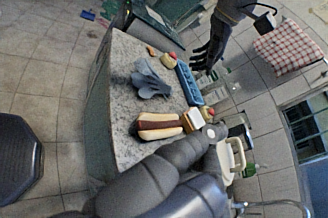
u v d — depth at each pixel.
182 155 0.057
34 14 0.638
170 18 0.991
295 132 1.672
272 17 0.080
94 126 0.433
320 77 0.245
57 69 0.790
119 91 0.262
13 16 0.460
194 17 0.772
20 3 0.506
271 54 0.361
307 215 0.149
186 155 0.059
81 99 0.904
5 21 0.405
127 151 0.218
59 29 0.874
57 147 0.626
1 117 0.279
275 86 0.406
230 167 0.211
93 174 0.476
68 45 0.933
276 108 0.404
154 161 0.051
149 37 0.460
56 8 0.873
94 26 1.315
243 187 0.470
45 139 0.577
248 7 0.118
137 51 0.383
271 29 0.084
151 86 0.332
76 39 1.031
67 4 1.025
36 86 0.613
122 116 0.242
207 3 0.642
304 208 0.176
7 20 0.418
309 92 0.290
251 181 0.448
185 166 0.055
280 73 0.348
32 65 0.605
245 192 0.456
